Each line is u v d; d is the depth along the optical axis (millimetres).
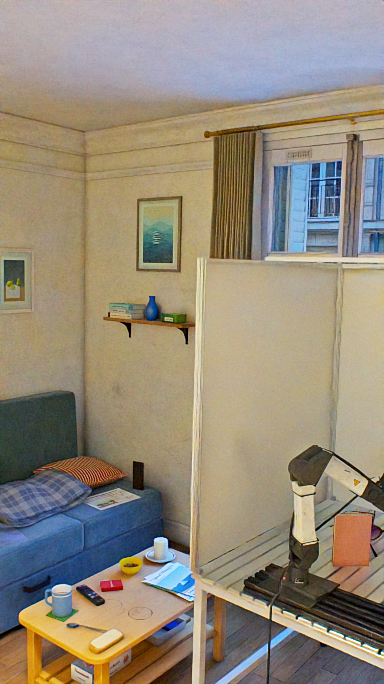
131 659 2644
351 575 2226
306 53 2549
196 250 3832
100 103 3428
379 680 2749
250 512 2467
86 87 3122
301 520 1992
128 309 4019
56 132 4042
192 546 2198
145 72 2856
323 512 2782
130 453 4303
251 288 2334
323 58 2604
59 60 2713
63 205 4243
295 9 2117
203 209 3777
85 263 4436
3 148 3842
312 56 2583
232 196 3459
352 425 2856
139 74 2888
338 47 2469
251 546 2425
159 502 3760
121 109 3550
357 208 3187
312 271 2658
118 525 3497
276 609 1987
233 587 2109
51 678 2711
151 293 4079
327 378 2844
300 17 2183
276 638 2675
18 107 3555
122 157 4147
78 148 4259
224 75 2872
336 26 2256
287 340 2557
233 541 2396
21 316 4057
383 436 2765
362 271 2773
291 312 2561
